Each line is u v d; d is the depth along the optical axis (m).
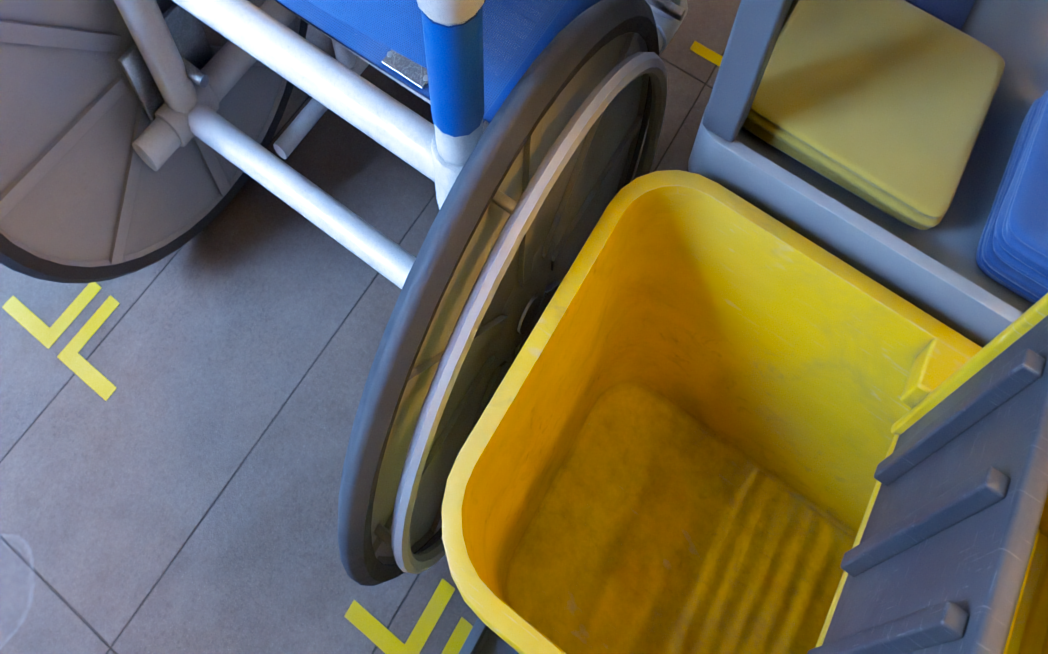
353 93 0.685
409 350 0.561
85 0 0.868
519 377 0.577
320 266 1.211
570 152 0.597
